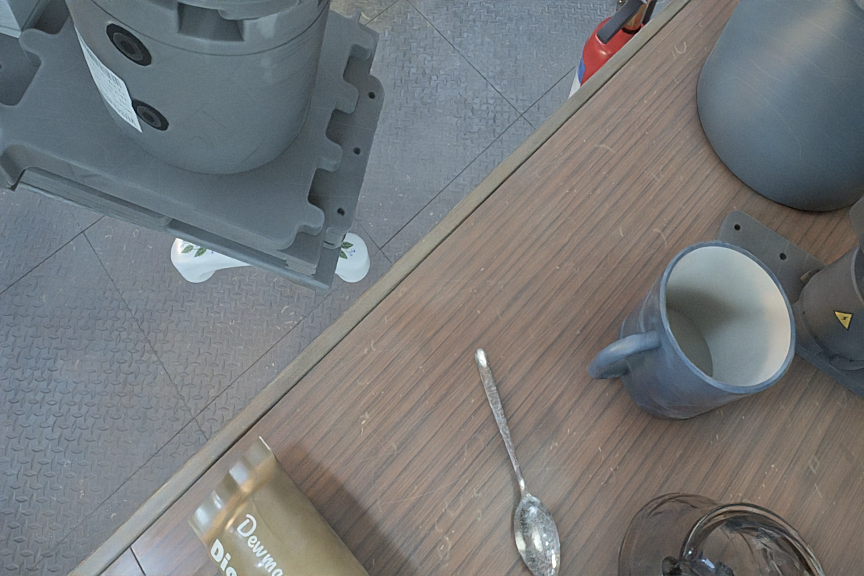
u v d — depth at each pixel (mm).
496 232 407
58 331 1283
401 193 1463
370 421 351
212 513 303
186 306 1318
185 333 1292
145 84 104
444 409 355
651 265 401
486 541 326
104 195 138
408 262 395
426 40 1677
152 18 88
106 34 96
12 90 125
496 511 333
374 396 357
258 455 315
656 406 339
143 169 128
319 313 1324
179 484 332
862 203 294
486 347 373
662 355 295
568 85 1629
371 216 1432
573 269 398
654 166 436
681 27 496
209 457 339
